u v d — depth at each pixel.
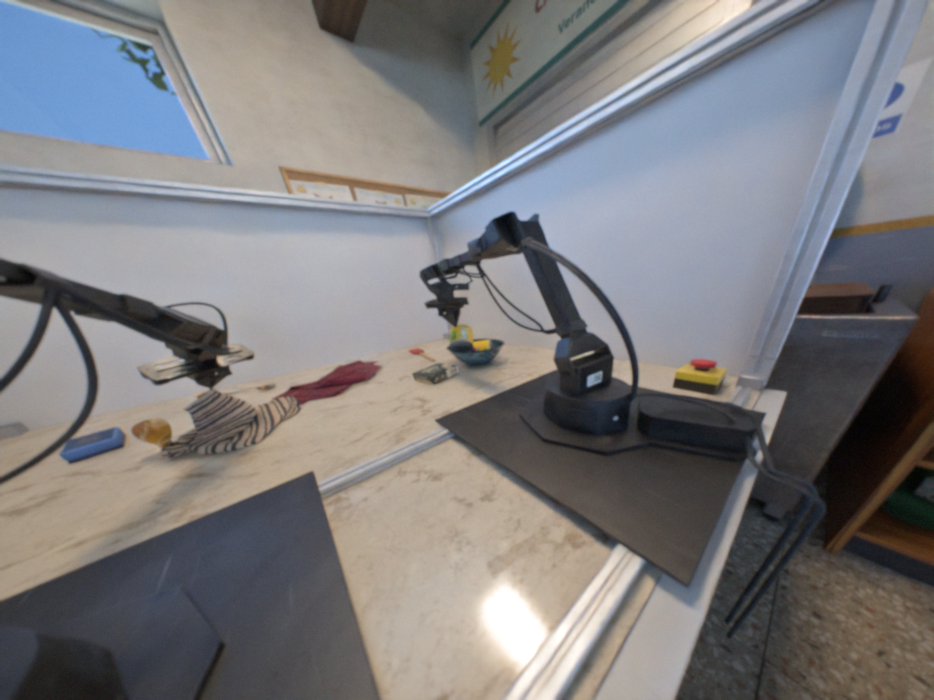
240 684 0.164
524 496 0.313
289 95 1.235
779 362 0.667
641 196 0.581
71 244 0.646
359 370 0.870
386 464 0.388
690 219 0.536
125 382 0.762
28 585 0.264
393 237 1.102
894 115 0.746
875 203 0.822
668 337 0.654
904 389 0.688
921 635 0.558
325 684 0.161
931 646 0.542
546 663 0.164
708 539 0.223
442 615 0.206
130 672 0.170
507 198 0.842
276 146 1.255
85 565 0.257
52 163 0.926
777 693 0.503
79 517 0.352
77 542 0.311
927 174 0.746
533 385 0.593
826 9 0.352
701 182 0.503
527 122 1.479
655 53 1.017
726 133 0.457
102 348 0.719
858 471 0.740
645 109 0.521
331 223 0.958
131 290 0.722
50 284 0.214
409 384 0.743
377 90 1.434
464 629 0.196
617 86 1.134
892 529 0.663
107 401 0.751
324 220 0.942
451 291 0.739
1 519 0.363
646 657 0.174
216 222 0.784
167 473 0.432
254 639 0.186
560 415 0.391
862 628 0.577
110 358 0.733
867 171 0.811
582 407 0.365
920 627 0.570
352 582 0.237
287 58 1.199
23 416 0.673
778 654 0.552
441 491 0.334
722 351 0.584
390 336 1.215
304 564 0.236
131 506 0.363
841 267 0.915
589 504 0.269
